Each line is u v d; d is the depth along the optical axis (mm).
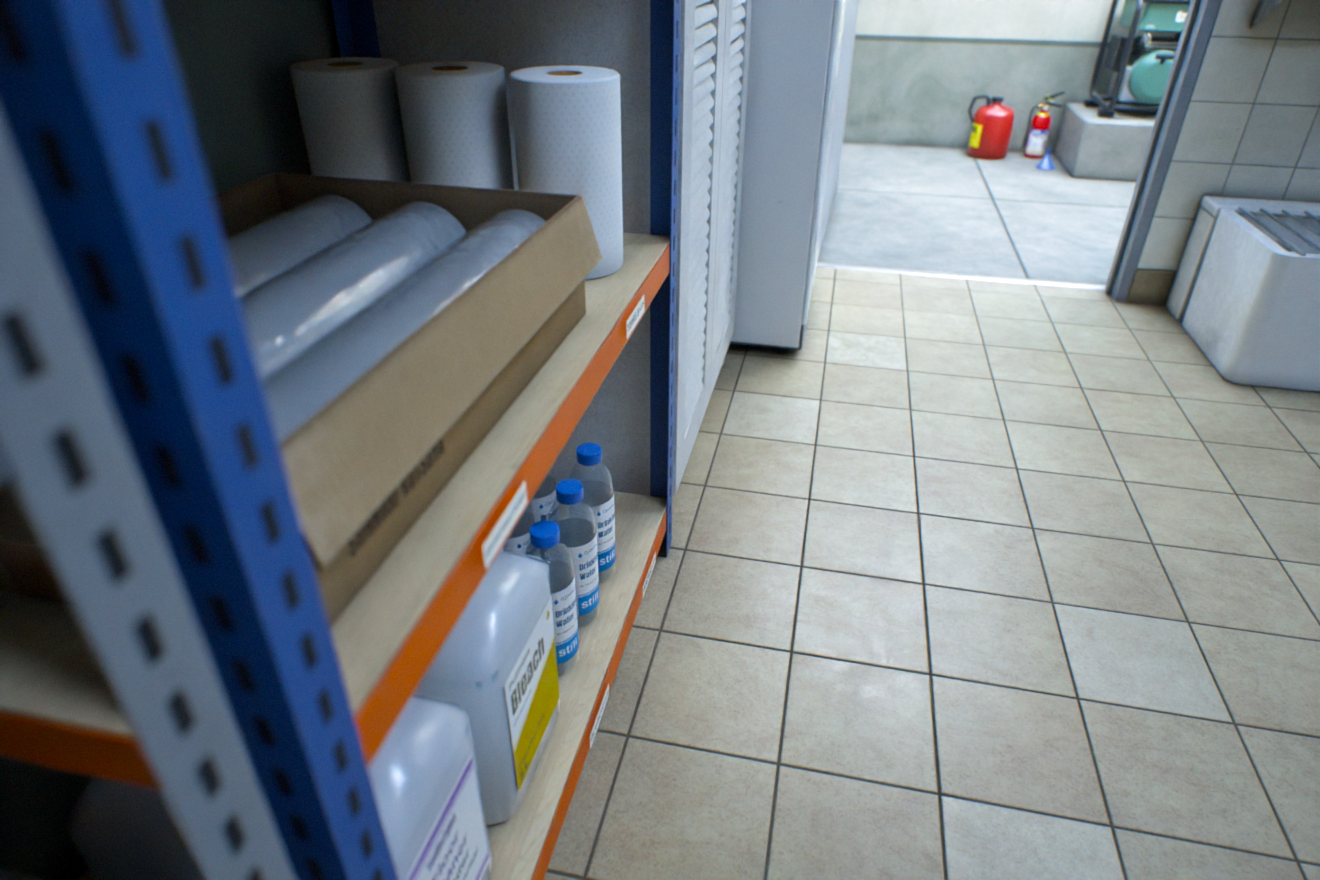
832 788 1037
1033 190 3480
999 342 2177
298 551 374
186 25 859
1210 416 1850
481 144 962
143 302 280
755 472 1644
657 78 1059
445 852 700
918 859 958
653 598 1330
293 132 1044
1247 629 1282
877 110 4139
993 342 2177
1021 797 1028
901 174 3697
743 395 1917
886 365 2056
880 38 3975
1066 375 2017
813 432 1777
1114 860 959
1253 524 1510
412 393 540
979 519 1517
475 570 588
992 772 1059
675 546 1443
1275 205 2148
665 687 1174
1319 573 1395
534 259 728
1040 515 1529
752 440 1747
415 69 954
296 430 447
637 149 1143
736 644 1246
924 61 3985
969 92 4012
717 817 1002
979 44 3901
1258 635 1270
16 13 237
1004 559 1420
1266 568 1405
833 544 1451
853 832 986
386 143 998
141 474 324
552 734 982
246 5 939
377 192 899
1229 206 2137
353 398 487
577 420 796
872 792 1033
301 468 442
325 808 423
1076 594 1346
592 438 1407
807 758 1075
